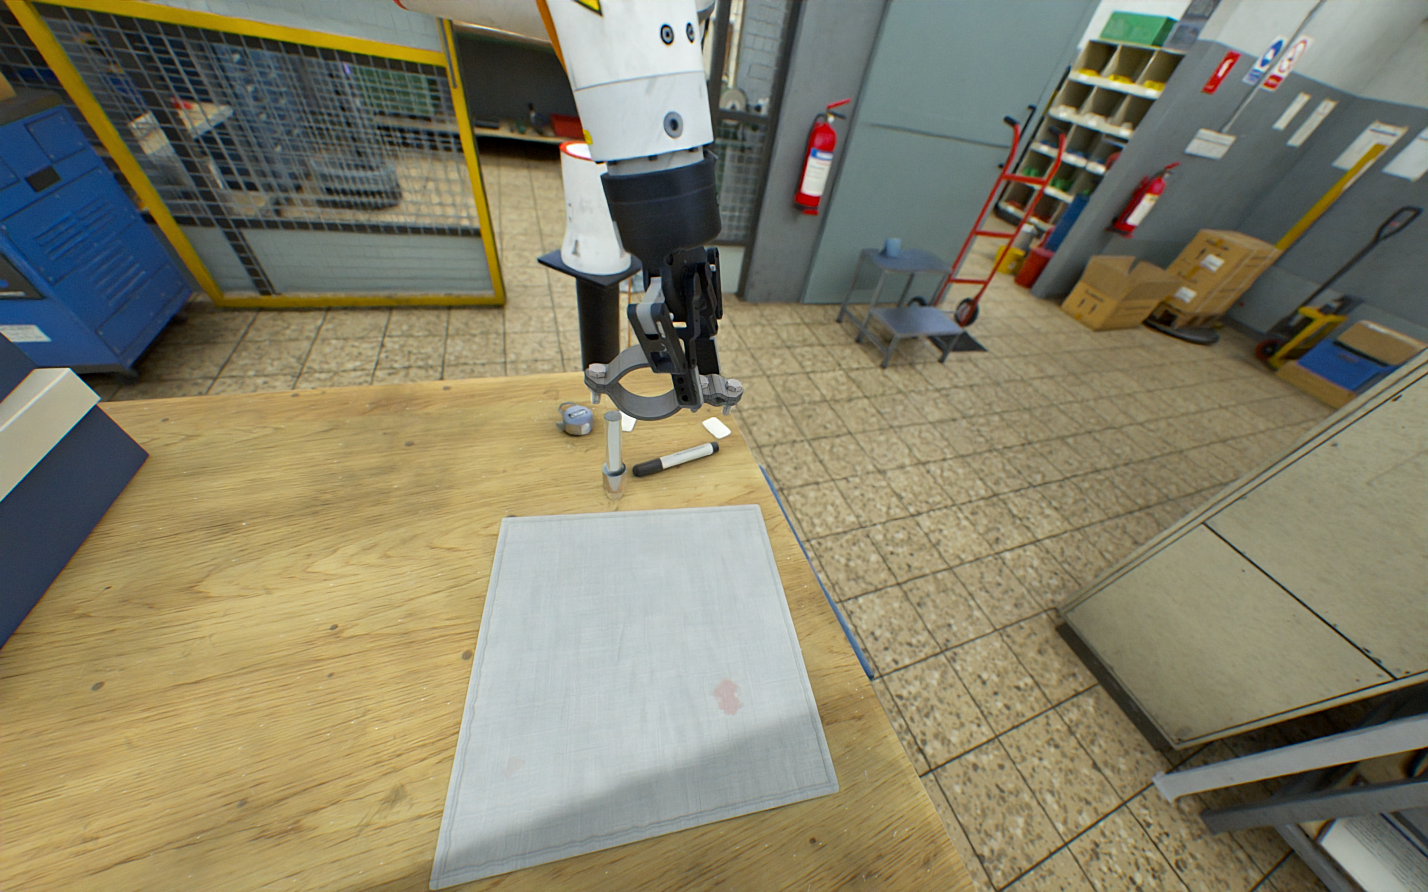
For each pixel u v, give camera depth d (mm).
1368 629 945
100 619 404
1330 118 3682
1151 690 1329
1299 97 3394
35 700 359
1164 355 3602
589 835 360
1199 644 1210
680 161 271
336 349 1945
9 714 351
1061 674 1473
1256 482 1071
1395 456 887
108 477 475
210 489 508
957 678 1401
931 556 1725
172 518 478
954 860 392
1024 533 1902
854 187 2591
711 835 375
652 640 476
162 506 485
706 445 678
